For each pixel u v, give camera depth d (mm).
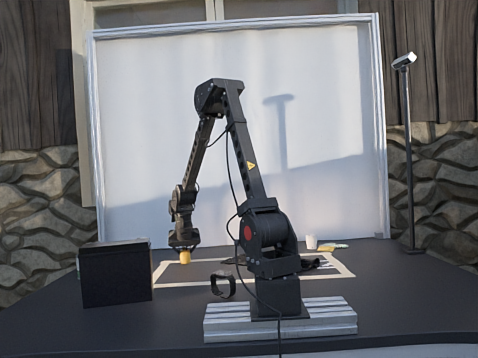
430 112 1554
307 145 1463
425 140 1566
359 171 1462
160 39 1458
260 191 693
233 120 736
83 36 1672
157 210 1488
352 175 1458
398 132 1566
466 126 1562
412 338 599
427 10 1540
